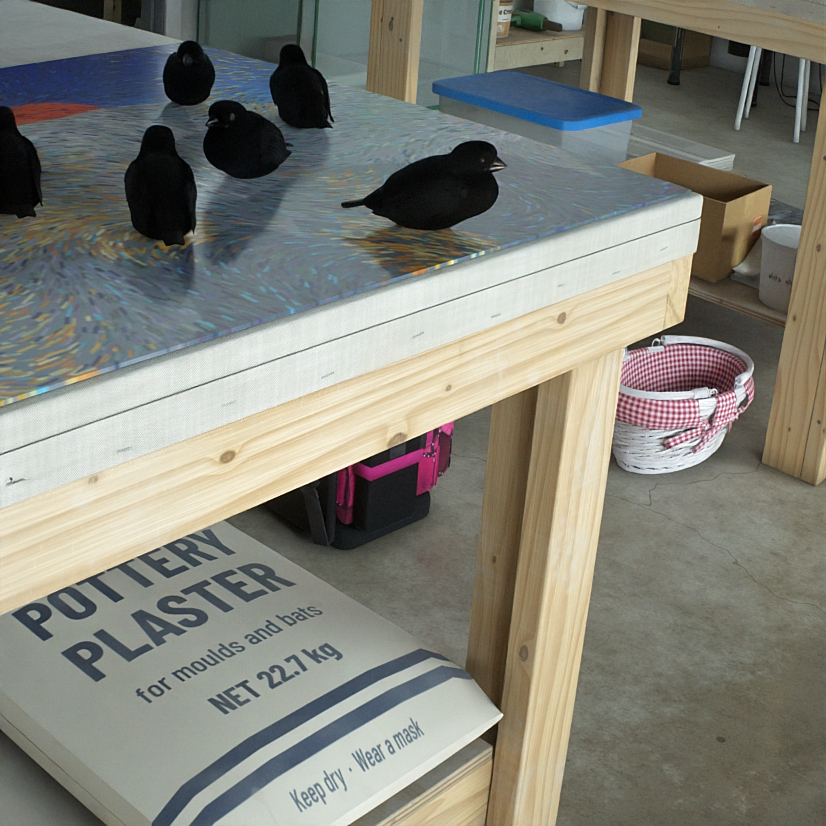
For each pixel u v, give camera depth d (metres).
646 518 2.488
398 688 1.364
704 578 2.316
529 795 1.483
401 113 1.449
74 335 0.856
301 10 4.362
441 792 1.414
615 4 2.660
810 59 2.410
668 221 1.249
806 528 2.501
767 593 2.288
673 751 1.892
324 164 1.248
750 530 2.479
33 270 0.952
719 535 2.453
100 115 1.350
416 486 2.303
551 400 1.305
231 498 0.923
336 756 1.279
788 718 1.977
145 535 0.872
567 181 1.267
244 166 1.158
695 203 1.278
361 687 1.352
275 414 0.931
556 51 5.700
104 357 0.830
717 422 2.589
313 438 0.969
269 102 1.447
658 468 2.638
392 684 1.367
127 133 1.295
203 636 1.393
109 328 0.870
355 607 1.486
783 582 2.323
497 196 1.099
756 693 2.028
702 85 6.139
